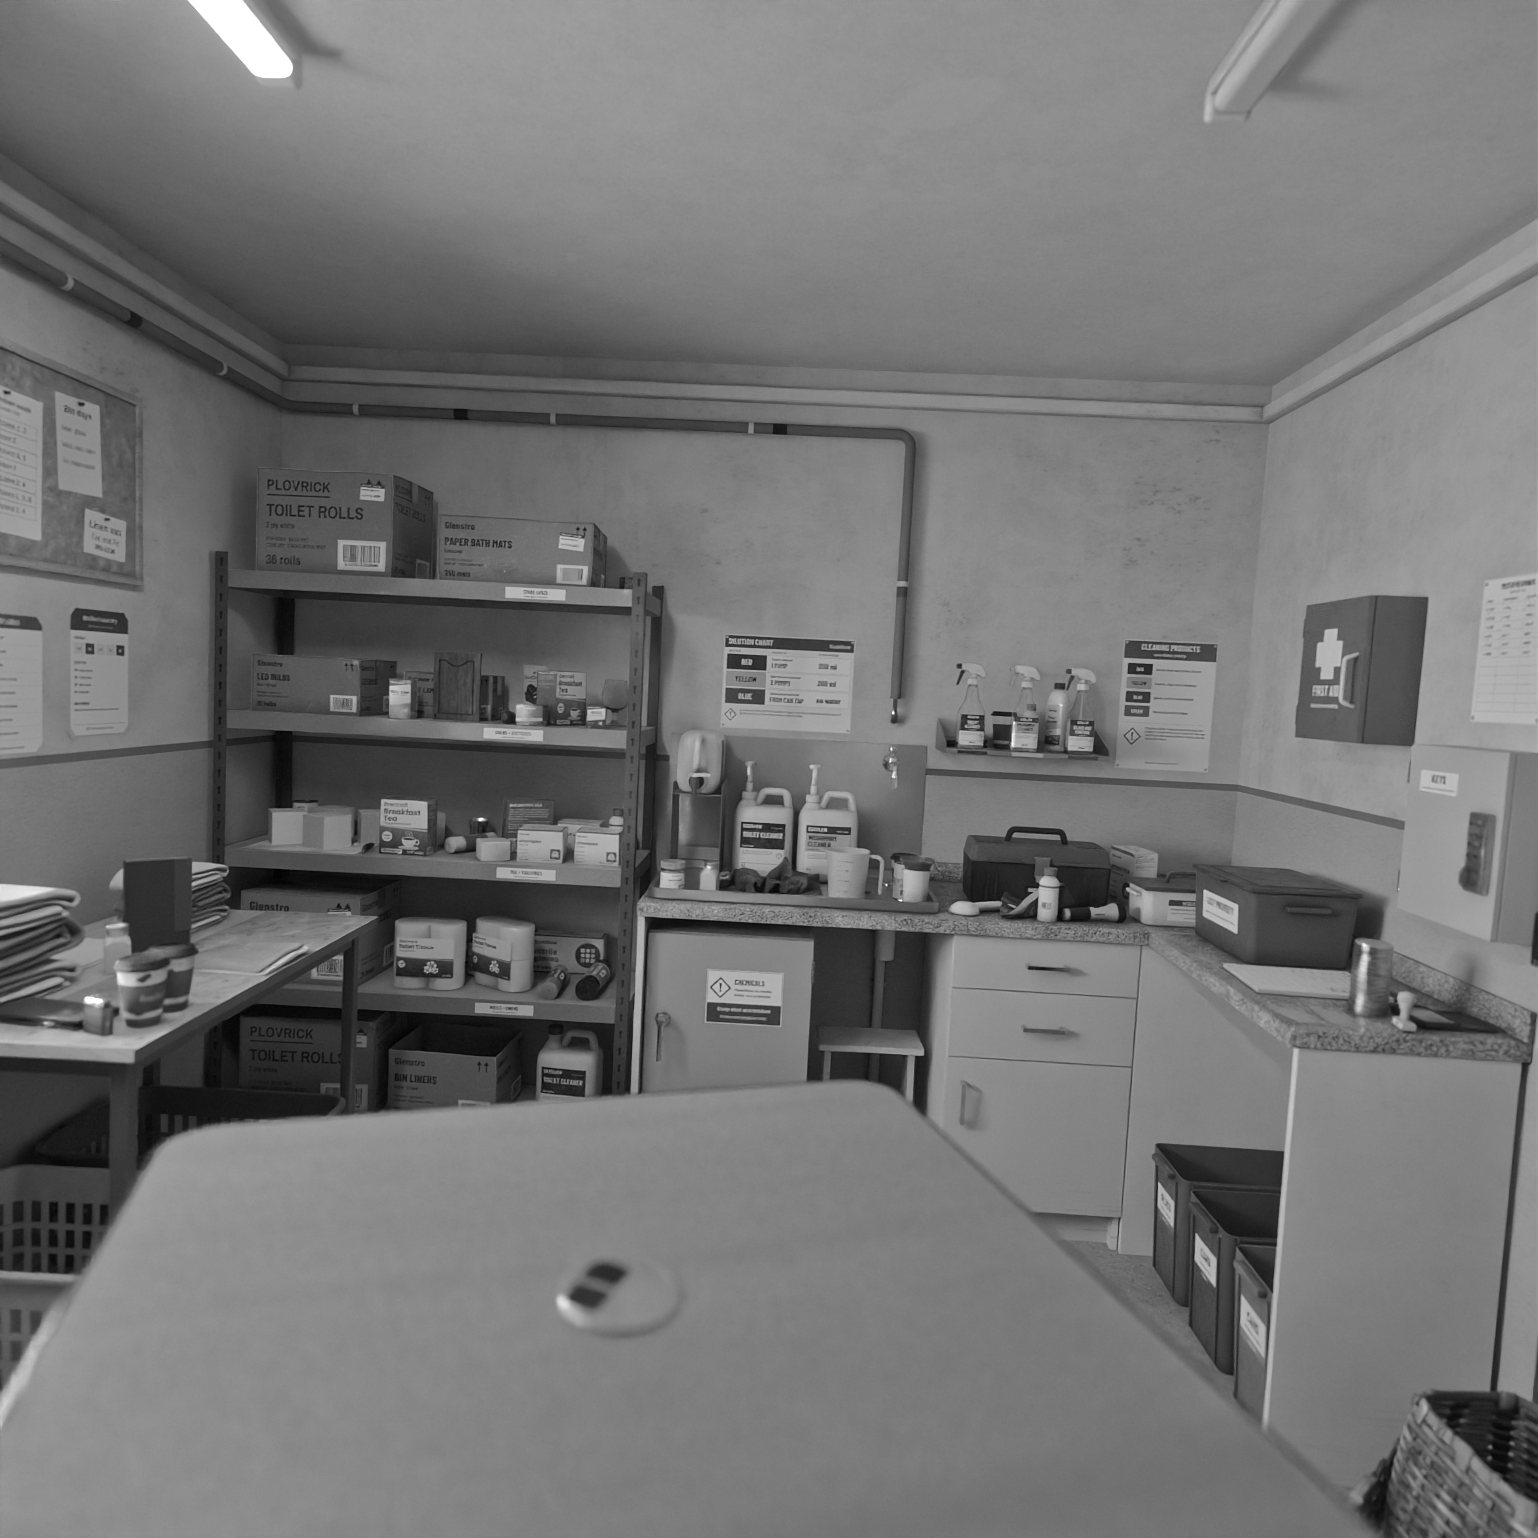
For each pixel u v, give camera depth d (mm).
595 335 3111
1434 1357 2060
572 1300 770
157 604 2774
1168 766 3374
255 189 2275
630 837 3020
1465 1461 1641
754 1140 1068
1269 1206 2583
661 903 2852
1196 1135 2871
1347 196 2066
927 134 1908
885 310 2788
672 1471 618
